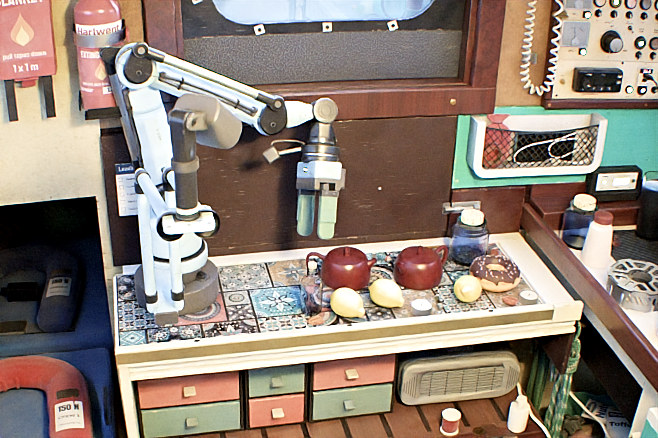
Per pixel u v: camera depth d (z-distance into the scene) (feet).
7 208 8.205
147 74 4.526
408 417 5.962
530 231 5.979
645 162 6.061
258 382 5.638
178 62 4.488
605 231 5.409
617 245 5.768
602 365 5.871
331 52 5.371
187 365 5.072
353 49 5.384
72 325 7.195
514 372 5.974
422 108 5.484
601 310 5.077
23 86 4.936
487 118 5.648
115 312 5.320
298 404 5.799
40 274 7.924
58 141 5.254
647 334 4.893
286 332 5.033
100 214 5.582
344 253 5.508
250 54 5.289
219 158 5.461
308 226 5.272
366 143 5.581
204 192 5.572
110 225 5.581
